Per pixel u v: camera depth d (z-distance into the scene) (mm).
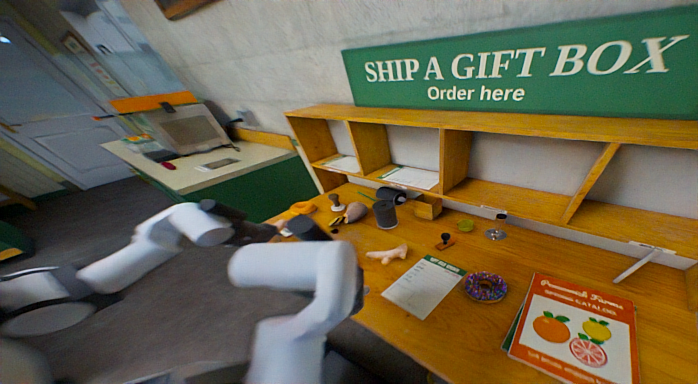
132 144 1540
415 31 569
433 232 835
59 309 366
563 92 476
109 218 2508
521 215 595
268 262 248
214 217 494
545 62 459
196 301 1494
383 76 669
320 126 972
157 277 1703
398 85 664
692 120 410
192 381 440
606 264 657
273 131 1310
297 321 222
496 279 592
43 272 401
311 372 222
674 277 605
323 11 658
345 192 1142
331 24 673
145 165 1300
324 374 933
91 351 1271
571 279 625
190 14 979
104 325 1401
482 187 722
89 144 3118
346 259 262
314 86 887
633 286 593
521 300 586
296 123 891
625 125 417
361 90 746
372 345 1177
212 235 471
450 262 710
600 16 383
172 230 500
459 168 707
